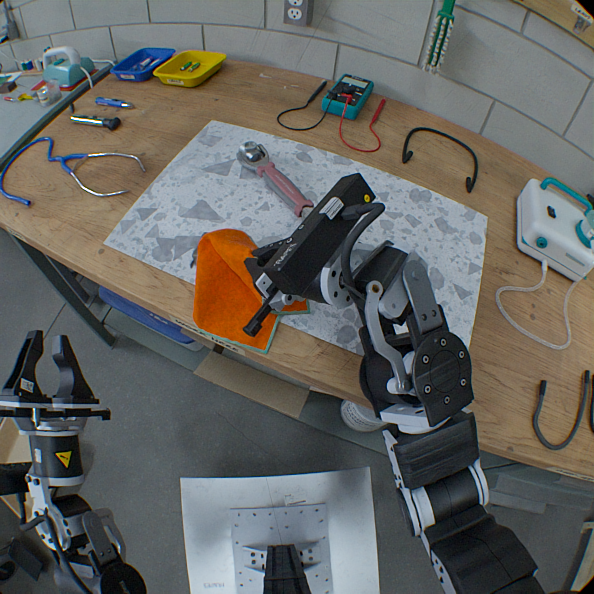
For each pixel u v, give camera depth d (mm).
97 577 229
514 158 726
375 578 666
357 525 736
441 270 555
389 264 302
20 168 655
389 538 1099
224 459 1229
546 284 558
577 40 420
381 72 769
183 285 526
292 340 494
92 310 1474
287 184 583
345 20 678
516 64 571
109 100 740
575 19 373
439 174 665
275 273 286
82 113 747
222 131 691
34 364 282
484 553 197
